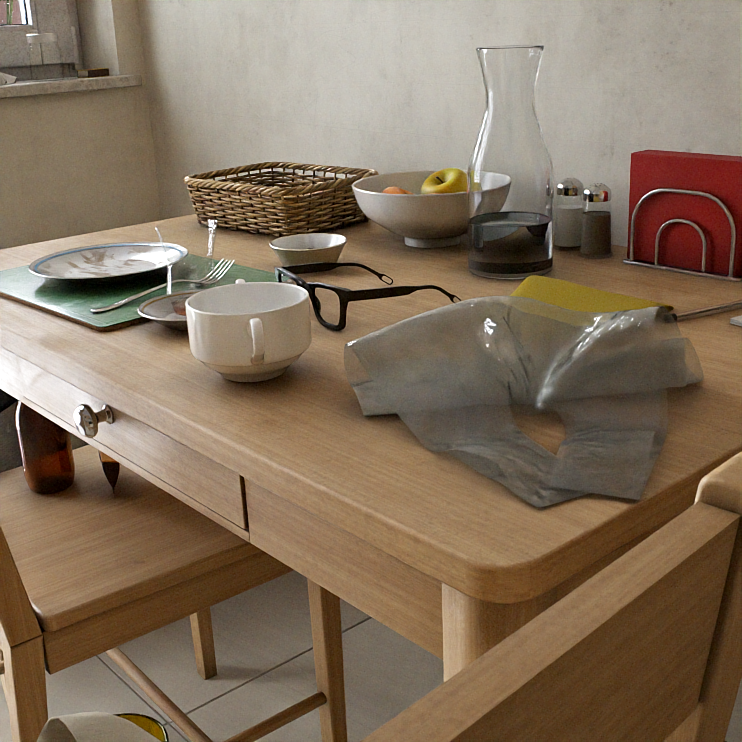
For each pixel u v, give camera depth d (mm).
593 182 1300
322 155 1713
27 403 1153
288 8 1683
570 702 284
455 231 1266
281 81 1748
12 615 1018
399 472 663
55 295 1128
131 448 955
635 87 1217
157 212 2186
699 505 346
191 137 2018
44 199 2012
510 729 261
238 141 1895
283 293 886
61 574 1124
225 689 1651
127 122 2092
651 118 1211
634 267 1156
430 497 626
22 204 1984
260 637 1789
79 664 1732
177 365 893
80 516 1258
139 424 927
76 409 956
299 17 1667
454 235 1281
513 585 548
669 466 652
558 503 611
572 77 1283
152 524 1230
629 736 329
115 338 980
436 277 1152
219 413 778
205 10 1869
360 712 1582
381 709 1586
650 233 1148
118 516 1254
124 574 1119
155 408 803
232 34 1823
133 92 2085
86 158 2050
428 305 1042
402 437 718
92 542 1192
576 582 655
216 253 1326
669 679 339
